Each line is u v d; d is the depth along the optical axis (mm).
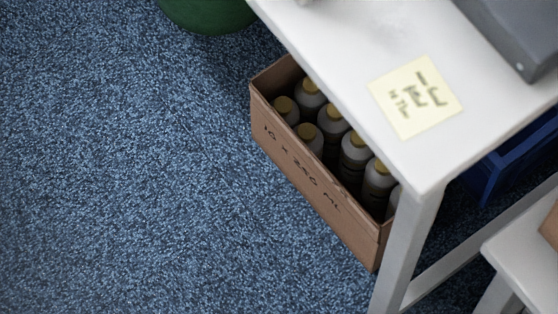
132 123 2231
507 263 1447
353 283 2120
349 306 2104
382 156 1253
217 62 2281
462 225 2164
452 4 1306
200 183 2188
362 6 1304
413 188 1230
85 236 2147
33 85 2258
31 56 2281
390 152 1239
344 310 2101
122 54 2285
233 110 2244
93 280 2116
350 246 2121
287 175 2178
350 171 2130
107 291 2109
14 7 2320
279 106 2074
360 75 1272
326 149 2167
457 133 1248
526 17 1240
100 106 2243
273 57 2287
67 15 2315
